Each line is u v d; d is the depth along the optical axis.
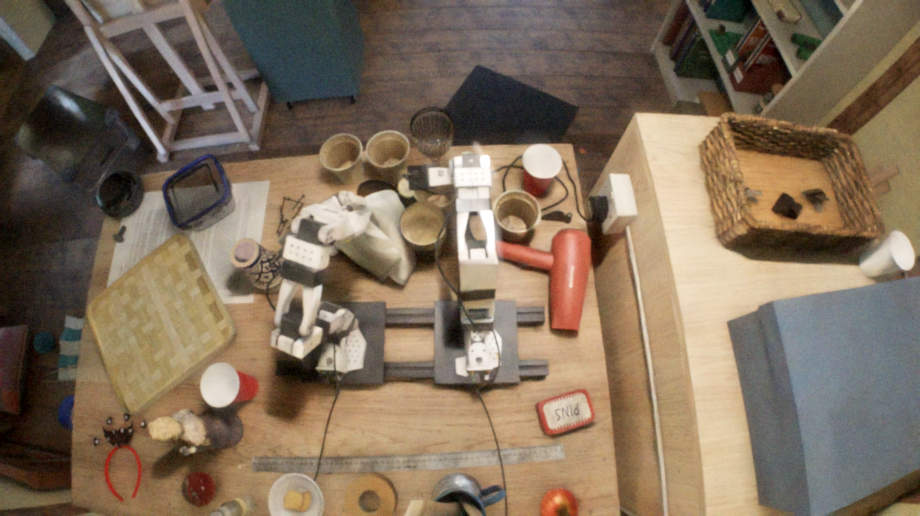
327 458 0.746
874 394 0.423
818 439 0.409
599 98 2.065
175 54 1.550
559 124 1.997
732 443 0.515
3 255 1.782
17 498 0.625
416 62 2.128
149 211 0.904
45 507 0.613
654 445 0.656
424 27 2.215
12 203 1.889
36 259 1.775
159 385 0.770
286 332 0.545
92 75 2.185
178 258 0.856
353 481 0.703
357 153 0.905
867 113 1.101
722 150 0.583
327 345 0.703
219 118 2.024
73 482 0.702
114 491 0.691
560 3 2.298
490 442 0.760
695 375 0.544
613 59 2.157
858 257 0.603
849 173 0.592
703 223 0.616
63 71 2.225
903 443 0.400
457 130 1.978
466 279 0.589
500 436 0.764
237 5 1.374
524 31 2.211
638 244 0.709
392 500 0.694
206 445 0.658
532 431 0.767
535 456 0.751
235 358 0.802
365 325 0.789
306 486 0.721
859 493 0.385
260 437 0.755
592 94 2.072
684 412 0.561
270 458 0.742
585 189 1.896
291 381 0.790
